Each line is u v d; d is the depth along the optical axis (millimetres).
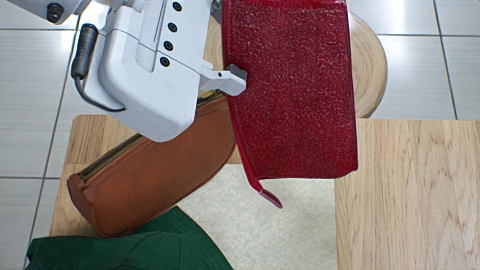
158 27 577
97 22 1980
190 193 906
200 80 598
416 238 876
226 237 872
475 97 1825
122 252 820
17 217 1614
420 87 1844
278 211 894
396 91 1836
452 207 902
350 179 926
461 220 891
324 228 880
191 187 897
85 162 941
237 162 941
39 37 1946
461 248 868
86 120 982
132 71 541
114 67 534
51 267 839
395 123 980
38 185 1664
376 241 873
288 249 863
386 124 979
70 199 907
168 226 878
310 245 866
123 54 542
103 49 550
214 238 872
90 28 550
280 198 905
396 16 1997
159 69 557
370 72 1174
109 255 824
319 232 877
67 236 858
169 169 847
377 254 863
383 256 861
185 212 893
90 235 877
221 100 858
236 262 853
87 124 978
